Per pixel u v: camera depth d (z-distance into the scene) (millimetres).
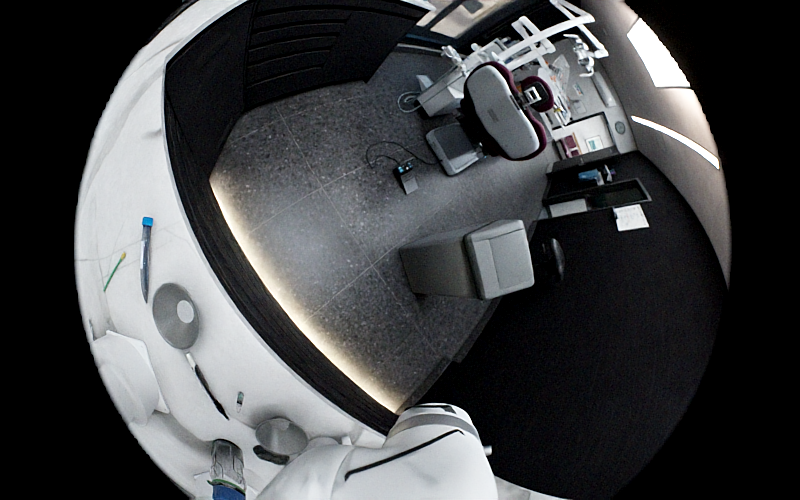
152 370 90
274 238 1042
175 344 121
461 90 1457
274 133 1051
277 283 1028
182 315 157
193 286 176
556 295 1570
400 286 1478
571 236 2067
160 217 144
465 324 1829
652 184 1335
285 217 1087
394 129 1593
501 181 2501
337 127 1309
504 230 913
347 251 1288
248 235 954
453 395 1240
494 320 1838
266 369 219
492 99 908
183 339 136
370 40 895
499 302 2012
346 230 1297
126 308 81
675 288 511
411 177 1580
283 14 365
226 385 175
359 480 52
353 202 1341
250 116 945
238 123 899
